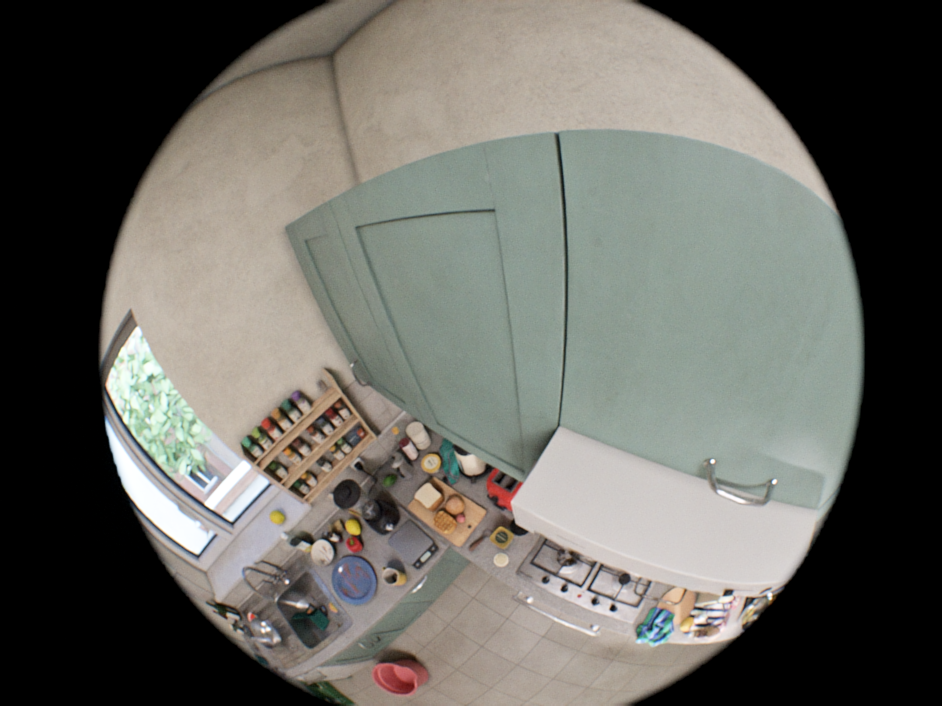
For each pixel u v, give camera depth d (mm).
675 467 274
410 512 1098
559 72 277
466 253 299
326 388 964
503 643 966
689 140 93
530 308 283
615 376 263
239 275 570
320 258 602
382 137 606
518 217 222
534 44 244
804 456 109
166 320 363
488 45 279
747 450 180
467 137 487
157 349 341
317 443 952
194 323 464
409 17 234
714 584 139
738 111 119
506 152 184
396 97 478
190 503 497
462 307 366
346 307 676
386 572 798
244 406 674
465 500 1109
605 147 137
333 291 675
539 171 181
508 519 1019
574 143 148
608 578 699
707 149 88
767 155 134
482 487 1167
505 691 587
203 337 503
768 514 151
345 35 284
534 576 785
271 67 237
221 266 505
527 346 323
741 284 126
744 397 164
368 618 647
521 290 275
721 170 91
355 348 857
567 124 356
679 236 144
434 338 467
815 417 93
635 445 302
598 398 298
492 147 187
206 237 423
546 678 650
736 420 180
